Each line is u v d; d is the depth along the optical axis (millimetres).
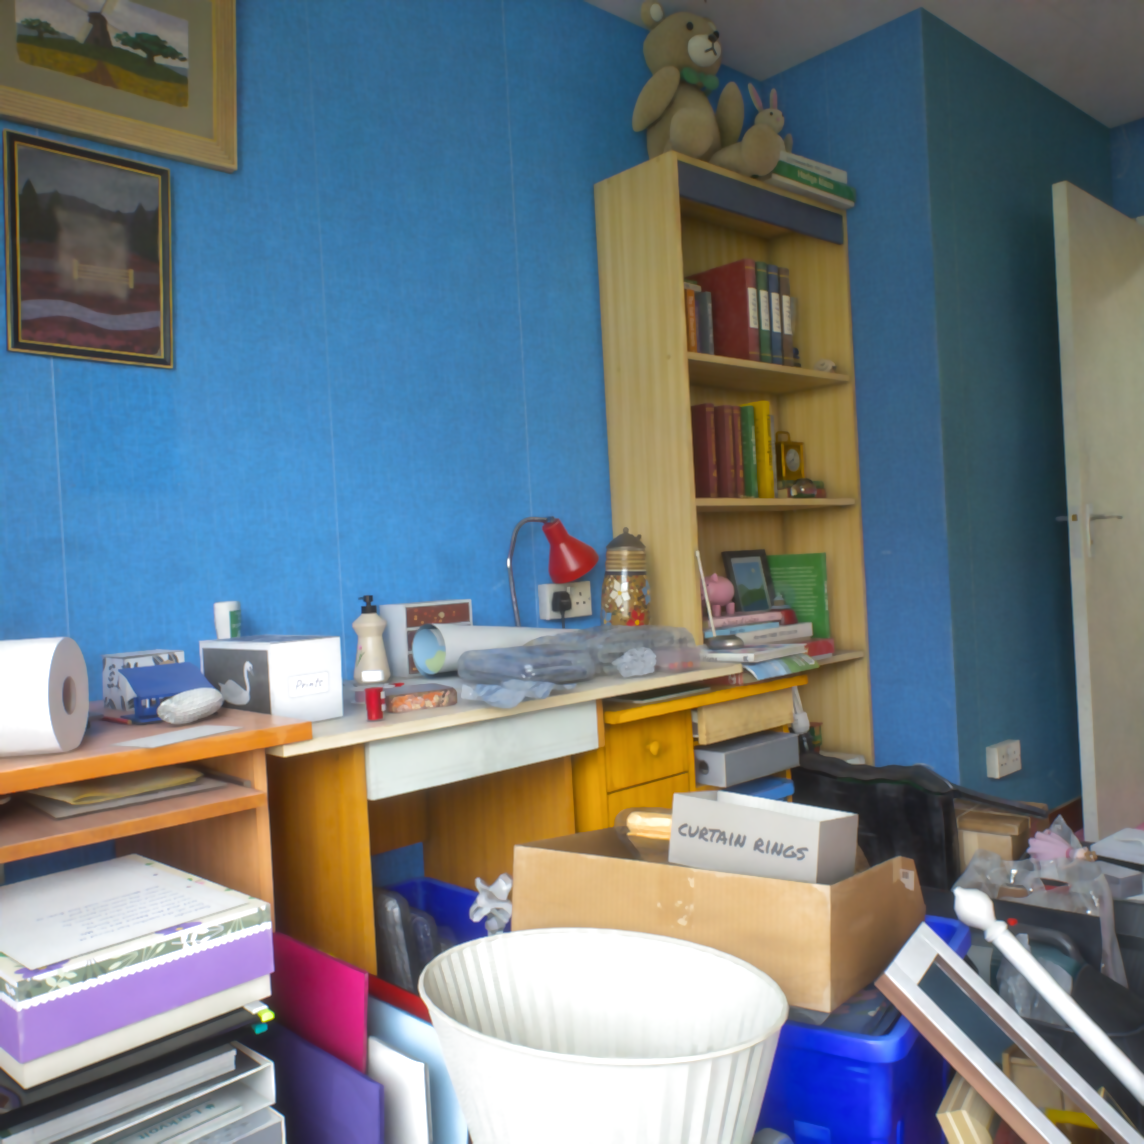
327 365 2132
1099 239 3223
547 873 1330
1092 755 3057
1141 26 2980
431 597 2291
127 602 1844
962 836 2251
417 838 2183
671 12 2752
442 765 1579
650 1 2649
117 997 947
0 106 1700
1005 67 3146
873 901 1266
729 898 1197
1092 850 2148
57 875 1203
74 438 1791
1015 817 2240
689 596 2486
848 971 1177
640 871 1260
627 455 2614
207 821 1505
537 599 2504
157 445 1888
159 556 1885
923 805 2124
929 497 2847
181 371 1923
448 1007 1131
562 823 1889
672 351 2488
